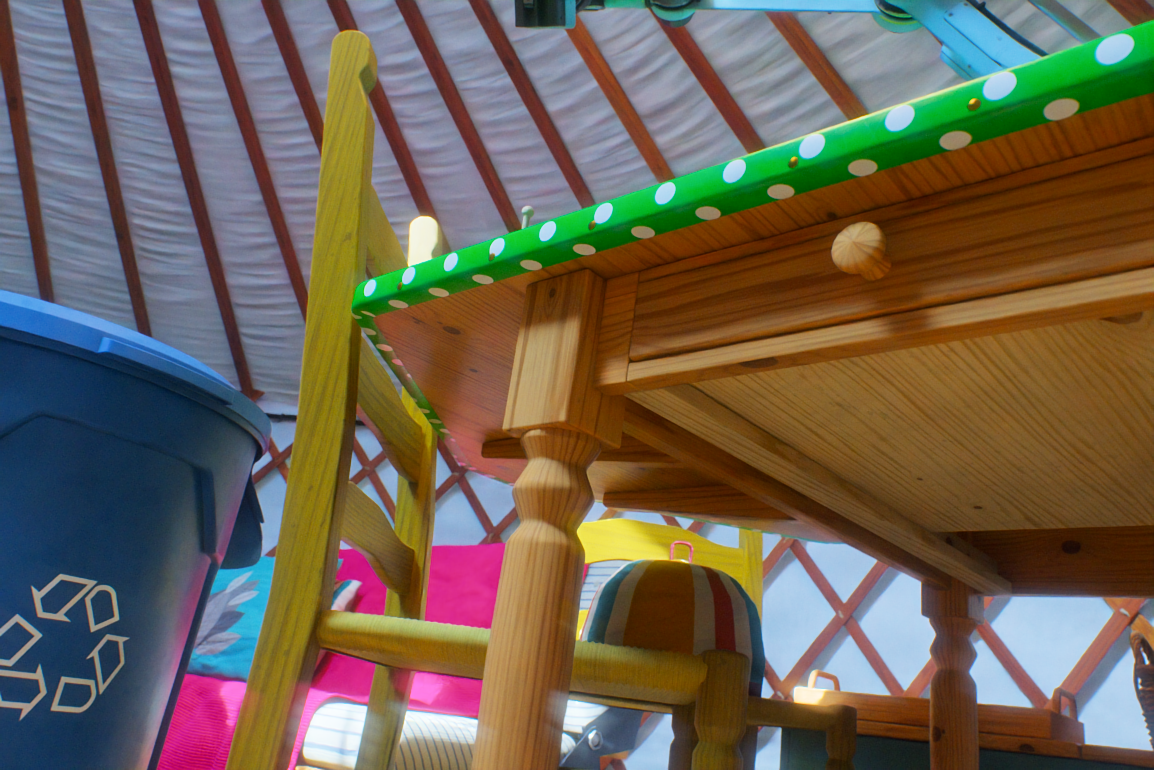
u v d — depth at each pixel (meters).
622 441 1.074
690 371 0.651
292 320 3.813
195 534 1.115
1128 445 0.727
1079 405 0.664
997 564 1.299
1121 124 0.496
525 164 3.028
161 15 2.959
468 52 2.798
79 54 3.039
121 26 3.007
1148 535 1.193
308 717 1.772
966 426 0.732
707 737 0.752
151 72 3.113
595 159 2.910
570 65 2.708
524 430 0.710
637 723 2.169
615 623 1.431
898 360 0.630
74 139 3.306
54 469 0.957
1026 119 0.500
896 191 0.579
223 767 1.860
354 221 0.946
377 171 3.225
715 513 1.270
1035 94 0.487
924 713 1.490
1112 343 0.567
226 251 3.604
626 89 2.695
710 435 0.781
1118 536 1.215
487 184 3.086
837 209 0.607
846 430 0.777
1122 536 1.212
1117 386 0.625
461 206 3.222
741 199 0.608
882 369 0.648
